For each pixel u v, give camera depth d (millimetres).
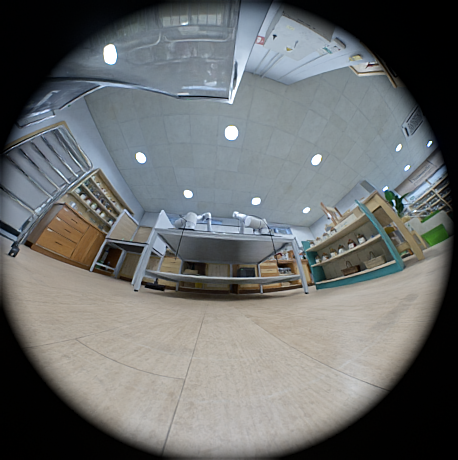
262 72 699
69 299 124
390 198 1095
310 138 1551
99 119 1012
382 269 389
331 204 3096
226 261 2165
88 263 1240
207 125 1585
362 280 544
